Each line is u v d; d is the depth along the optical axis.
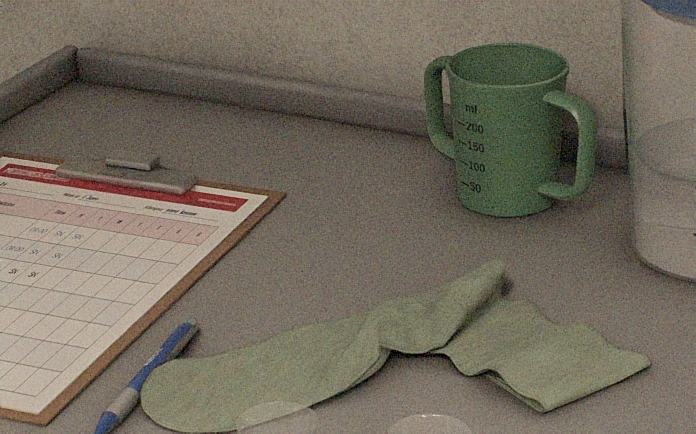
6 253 1.231
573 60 1.345
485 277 1.132
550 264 1.199
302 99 1.423
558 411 1.040
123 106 1.464
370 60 1.423
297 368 1.083
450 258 1.211
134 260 1.215
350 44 1.425
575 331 1.097
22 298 1.174
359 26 1.415
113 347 1.117
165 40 1.503
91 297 1.172
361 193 1.305
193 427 1.035
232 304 1.166
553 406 1.037
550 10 1.337
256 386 1.072
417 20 1.390
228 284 1.190
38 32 1.559
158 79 1.478
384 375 1.082
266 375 1.082
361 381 1.068
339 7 1.416
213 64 1.491
